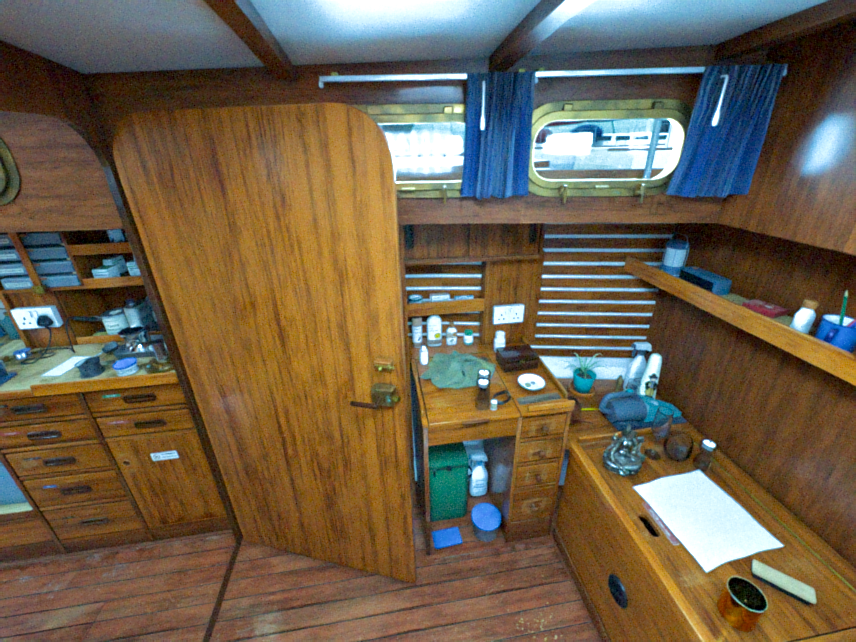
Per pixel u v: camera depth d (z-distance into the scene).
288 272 1.054
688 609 0.954
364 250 0.970
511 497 1.572
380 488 1.340
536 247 1.562
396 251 0.950
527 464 1.504
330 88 0.988
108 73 0.974
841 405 1.065
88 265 1.534
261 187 0.966
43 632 1.407
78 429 1.436
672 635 1.001
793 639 0.911
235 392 1.313
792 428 1.200
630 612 1.181
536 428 1.430
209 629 1.404
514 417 1.389
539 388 1.473
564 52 0.939
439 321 1.780
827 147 0.808
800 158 0.861
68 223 1.123
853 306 1.021
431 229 1.479
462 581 1.547
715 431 1.487
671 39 0.873
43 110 0.845
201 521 1.723
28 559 1.658
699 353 1.535
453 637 1.372
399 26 0.753
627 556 1.174
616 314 1.800
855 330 0.939
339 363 1.147
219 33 0.760
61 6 0.629
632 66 0.944
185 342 1.269
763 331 1.084
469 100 0.936
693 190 0.988
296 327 1.129
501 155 0.971
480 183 1.005
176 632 1.400
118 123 1.023
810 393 1.141
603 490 1.281
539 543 1.687
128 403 1.417
